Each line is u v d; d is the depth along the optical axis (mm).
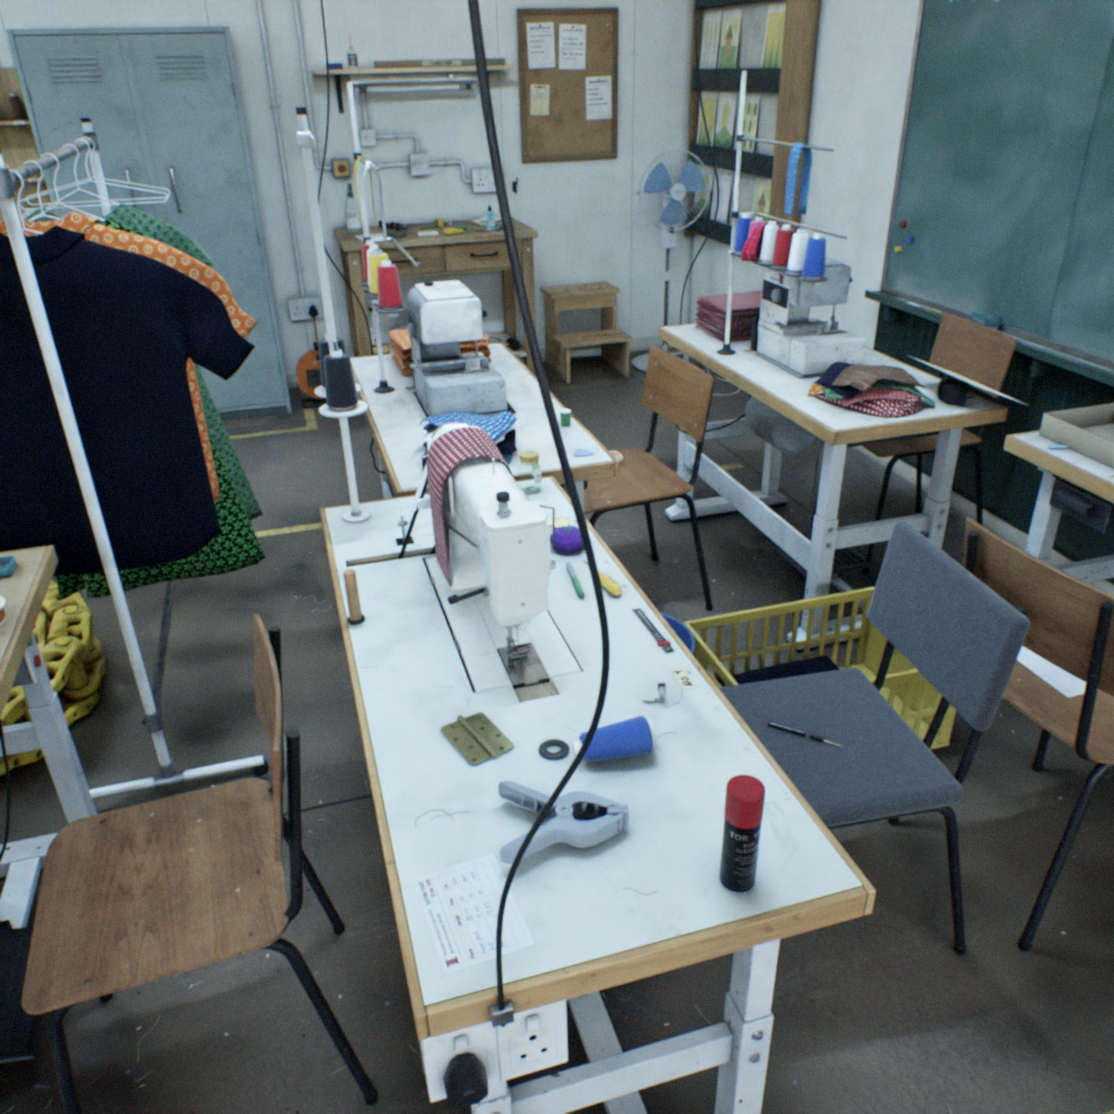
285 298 5171
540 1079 1282
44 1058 1746
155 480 2081
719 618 2546
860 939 1941
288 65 4682
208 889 1514
